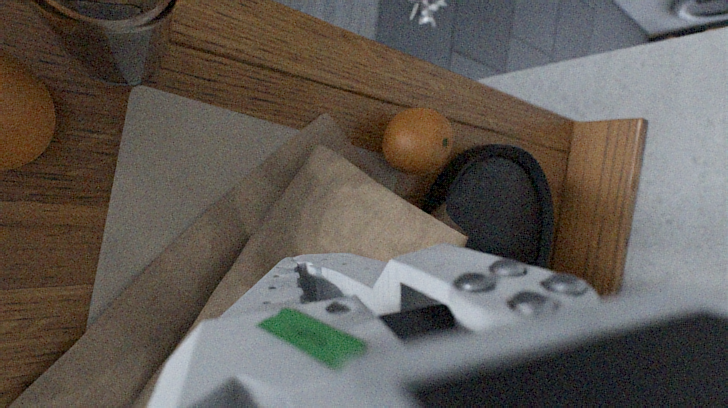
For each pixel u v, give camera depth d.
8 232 0.156
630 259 0.378
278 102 0.217
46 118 0.134
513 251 0.352
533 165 0.347
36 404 0.164
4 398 0.162
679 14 2.259
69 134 0.164
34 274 0.162
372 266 0.099
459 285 0.057
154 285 0.186
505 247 0.343
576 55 2.123
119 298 0.177
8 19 0.148
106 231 0.174
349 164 0.208
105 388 0.177
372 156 0.259
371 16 1.292
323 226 0.194
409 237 0.174
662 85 0.365
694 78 0.344
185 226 0.194
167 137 0.184
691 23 2.430
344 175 0.204
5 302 0.158
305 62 0.224
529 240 0.366
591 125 0.402
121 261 0.179
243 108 0.206
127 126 0.174
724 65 0.327
